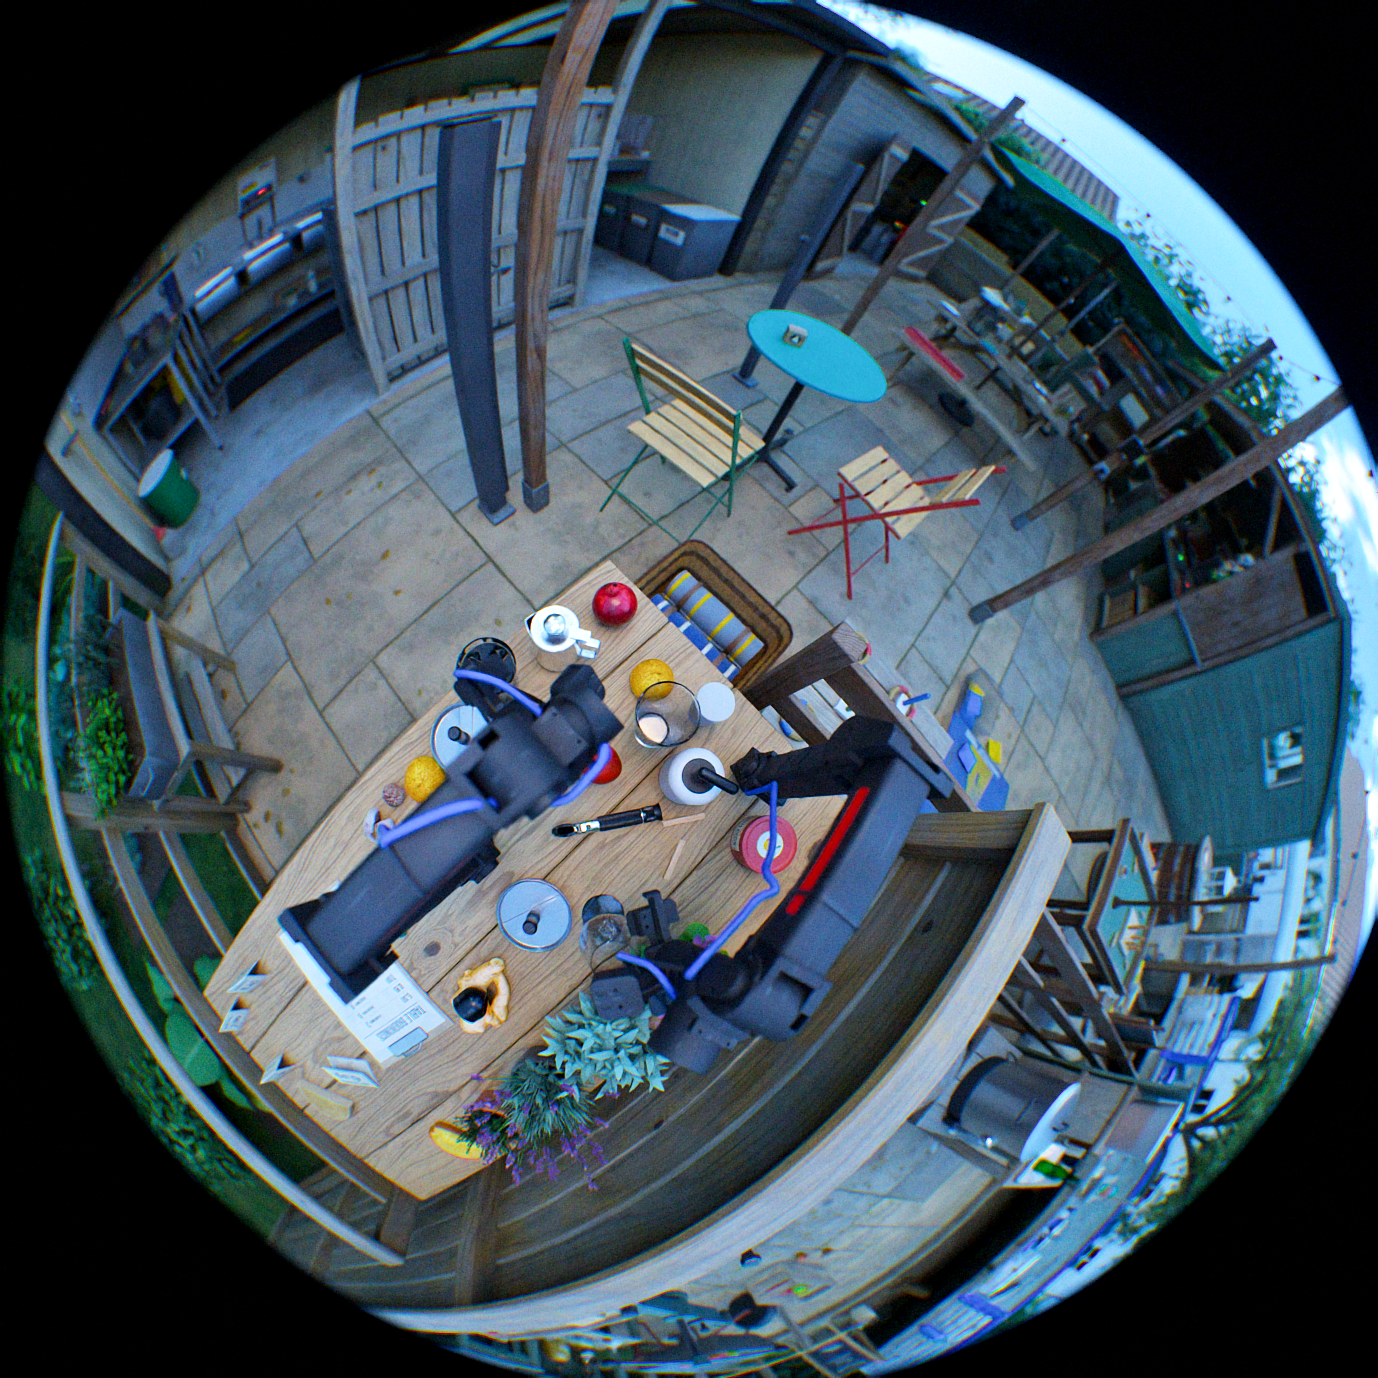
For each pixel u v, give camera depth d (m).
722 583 1.617
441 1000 0.535
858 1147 0.288
